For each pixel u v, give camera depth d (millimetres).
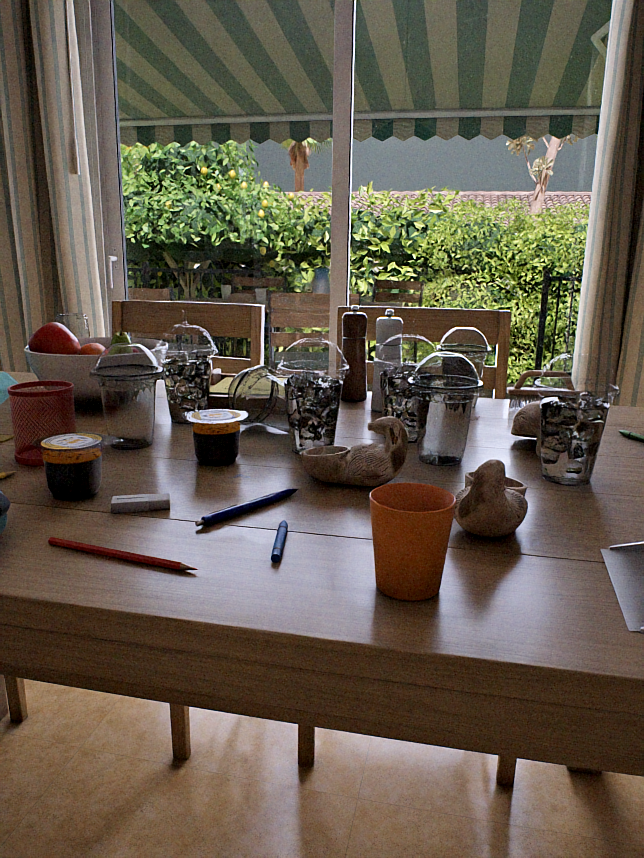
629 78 1961
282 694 505
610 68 1955
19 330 2602
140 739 1432
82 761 1365
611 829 1216
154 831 1200
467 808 1263
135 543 634
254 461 893
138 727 1469
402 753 1405
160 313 1713
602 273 2073
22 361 2633
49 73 2277
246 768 1356
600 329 2141
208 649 504
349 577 574
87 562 593
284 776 1337
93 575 569
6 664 656
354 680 488
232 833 1200
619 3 1902
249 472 848
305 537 654
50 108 2308
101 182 2612
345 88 2312
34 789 1289
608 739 457
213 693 518
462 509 642
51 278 2573
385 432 791
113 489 779
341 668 483
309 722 596
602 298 2105
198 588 551
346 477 789
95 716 1501
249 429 1057
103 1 2442
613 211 2041
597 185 2045
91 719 1491
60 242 2435
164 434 1020
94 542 635
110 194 2621
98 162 2556
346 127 2343
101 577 566
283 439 1002
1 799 1262
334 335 2538
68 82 2331
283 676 500
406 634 488
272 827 1214
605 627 500
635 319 2122
